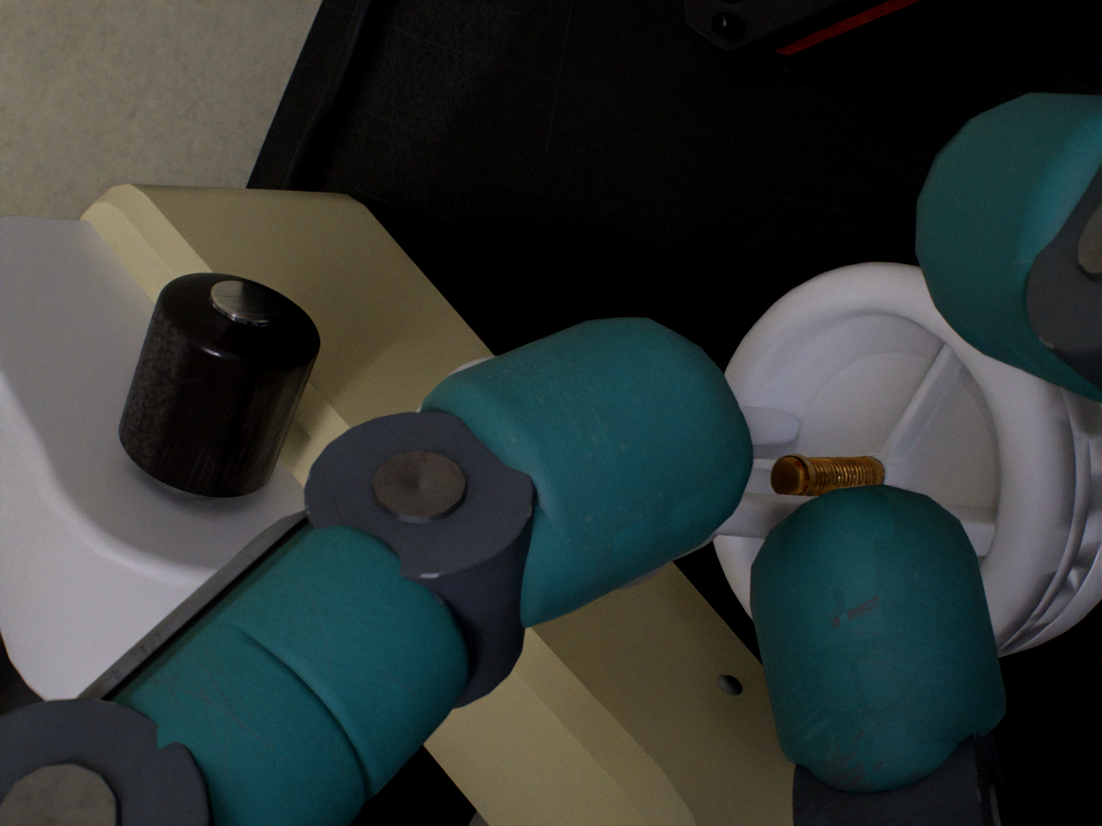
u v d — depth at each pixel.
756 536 0.143
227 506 0.220
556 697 0.197
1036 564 0.153
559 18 0.318
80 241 0.273
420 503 0.091
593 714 0.195
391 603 0.085
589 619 0.211
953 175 0.089
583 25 0.311
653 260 0.293
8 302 0.242
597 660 0.204
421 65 0.362
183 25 0.385
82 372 0.234
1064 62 0.216
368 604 0.085
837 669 0.107
